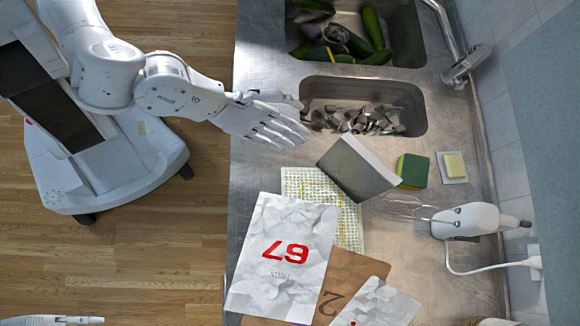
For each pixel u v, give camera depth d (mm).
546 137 345
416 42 1134
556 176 332
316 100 1133
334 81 1042
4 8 590
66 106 947
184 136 1853
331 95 1116
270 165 918
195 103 546
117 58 478
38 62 744
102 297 1582
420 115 1044
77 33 536
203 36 2042
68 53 536
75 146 1133
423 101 1033
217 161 1835
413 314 845
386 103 1157
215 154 1844
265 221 873
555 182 333
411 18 1164
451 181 954
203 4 2111
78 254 1625
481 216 753
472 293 878
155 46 1989
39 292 1553
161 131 1453
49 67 760
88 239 1650
